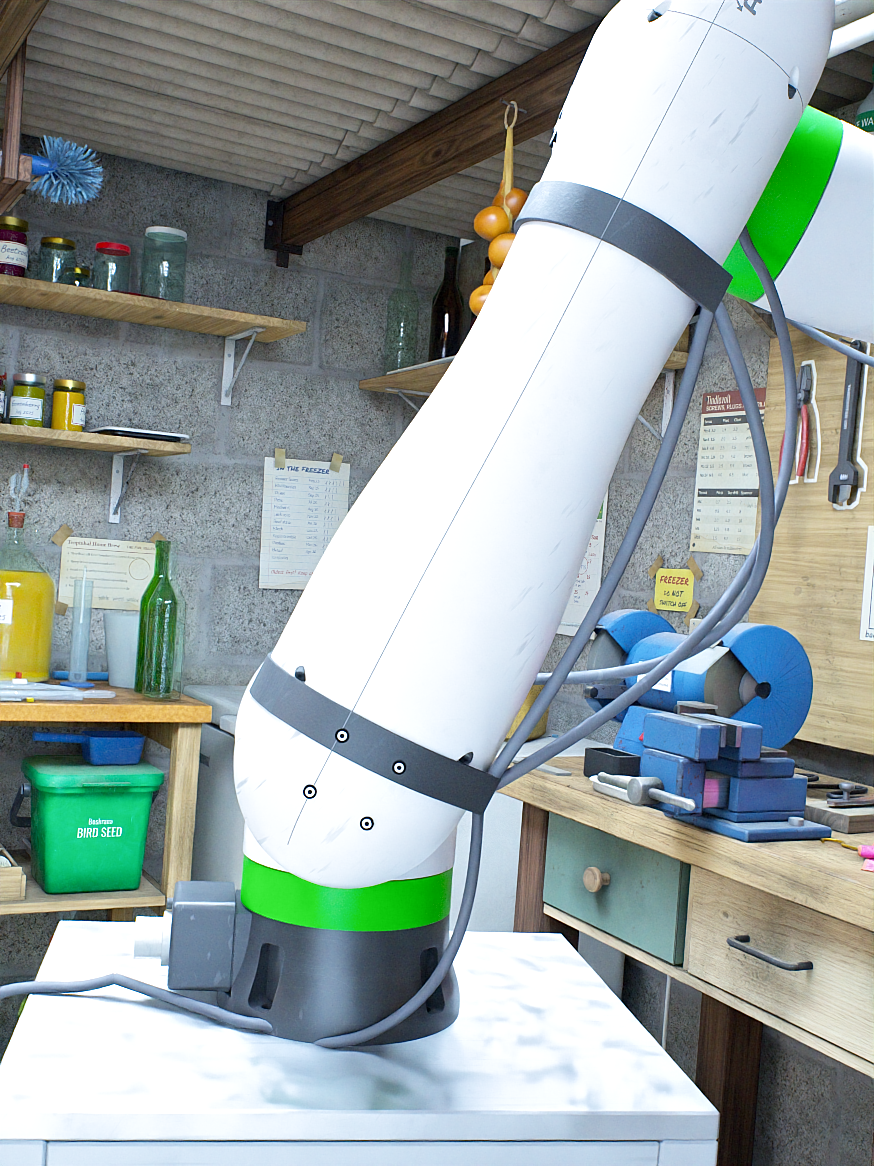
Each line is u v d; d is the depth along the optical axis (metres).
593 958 2.311
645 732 1.526
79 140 2.752
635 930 1.688
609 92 0.641
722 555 2.303
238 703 2.644
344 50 2.148
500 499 0.621
